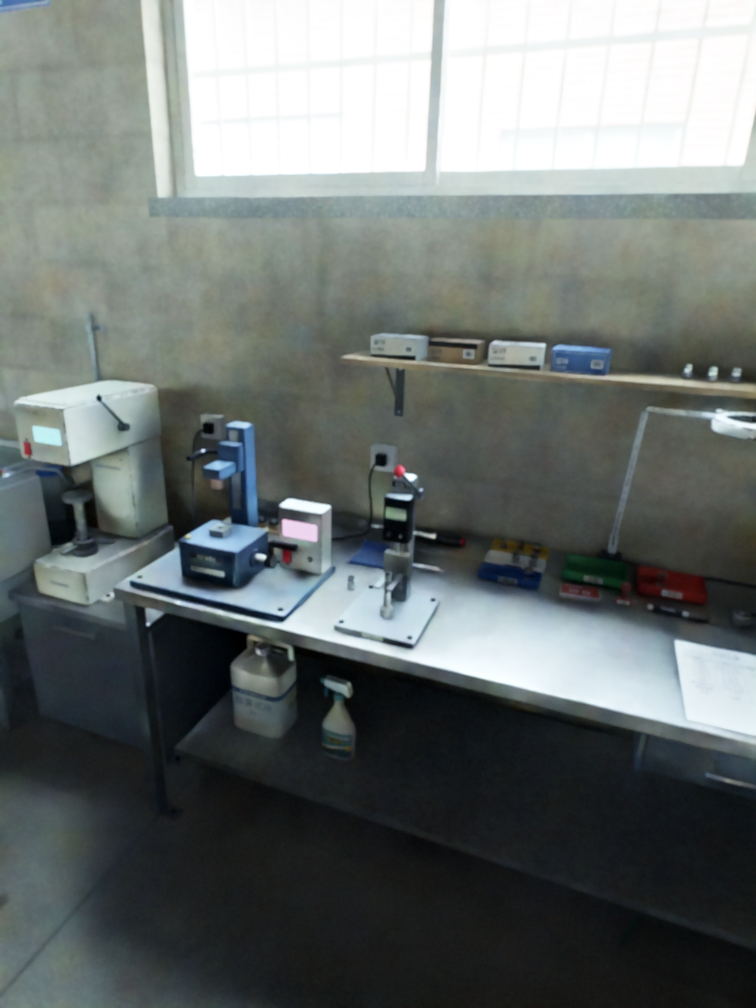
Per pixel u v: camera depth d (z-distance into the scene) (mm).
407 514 1461
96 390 2030
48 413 1828
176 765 2135
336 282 1950
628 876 1585
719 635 1511
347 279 1934
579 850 1652
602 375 1609
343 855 1828
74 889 1705
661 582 1717
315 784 1836
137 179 2080
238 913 1656
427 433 2003
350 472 2148
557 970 1544
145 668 1768
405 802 1784
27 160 2208
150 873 1756
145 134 2019
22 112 2154
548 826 1721
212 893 1706
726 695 1289
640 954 1587
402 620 1502
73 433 1856
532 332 1791
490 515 2016
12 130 2191
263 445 2239
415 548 1931
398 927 1633
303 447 2183
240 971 1520
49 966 1518
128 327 2283
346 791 1815
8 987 1472
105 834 1871
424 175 1856
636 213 1603
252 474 1726
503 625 1525
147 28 1922
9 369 2559
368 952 1571
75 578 1988
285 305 2036
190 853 1820
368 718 2112
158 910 1657
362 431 2082
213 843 1853
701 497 1772
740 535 1767
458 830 1700
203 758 1924
